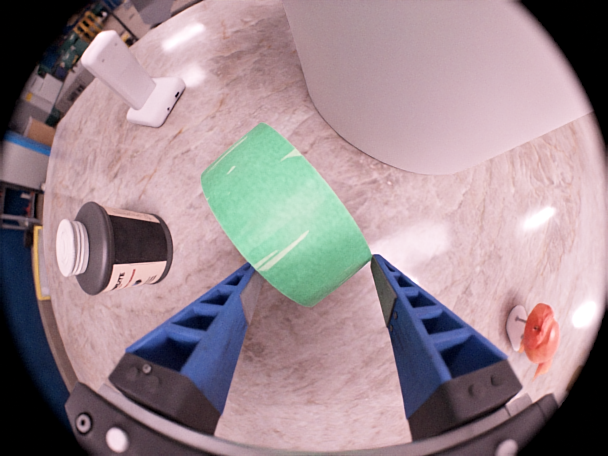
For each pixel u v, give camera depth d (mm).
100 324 231
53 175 295
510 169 184
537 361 104
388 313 83
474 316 178
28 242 1355
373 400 182
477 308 178
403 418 174
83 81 1010
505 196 183
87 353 235
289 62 227
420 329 56
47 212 287
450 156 136
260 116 223
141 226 178
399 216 198
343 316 196
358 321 194
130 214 173
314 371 194
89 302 238
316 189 89
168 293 218
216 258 214
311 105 217
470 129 91
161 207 228
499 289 176
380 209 201
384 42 66
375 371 186
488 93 57
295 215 90
